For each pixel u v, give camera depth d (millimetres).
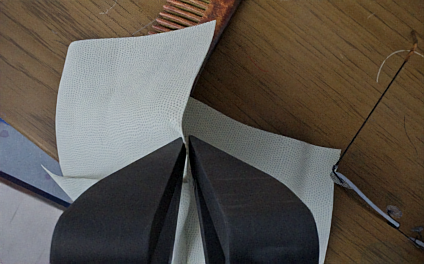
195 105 244
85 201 79
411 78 271
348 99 265
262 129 258
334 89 265
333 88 265
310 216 74
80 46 243
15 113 245
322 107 263
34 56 249
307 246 72
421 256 262
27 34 249
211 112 249
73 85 230
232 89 259
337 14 269
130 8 257
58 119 227
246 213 75
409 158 266
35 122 246
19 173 1101
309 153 257
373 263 258
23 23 250
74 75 232
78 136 212
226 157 113
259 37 263
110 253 69
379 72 269
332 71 266
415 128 268
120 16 256
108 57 238
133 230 70
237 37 262
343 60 267
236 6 254
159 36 241
